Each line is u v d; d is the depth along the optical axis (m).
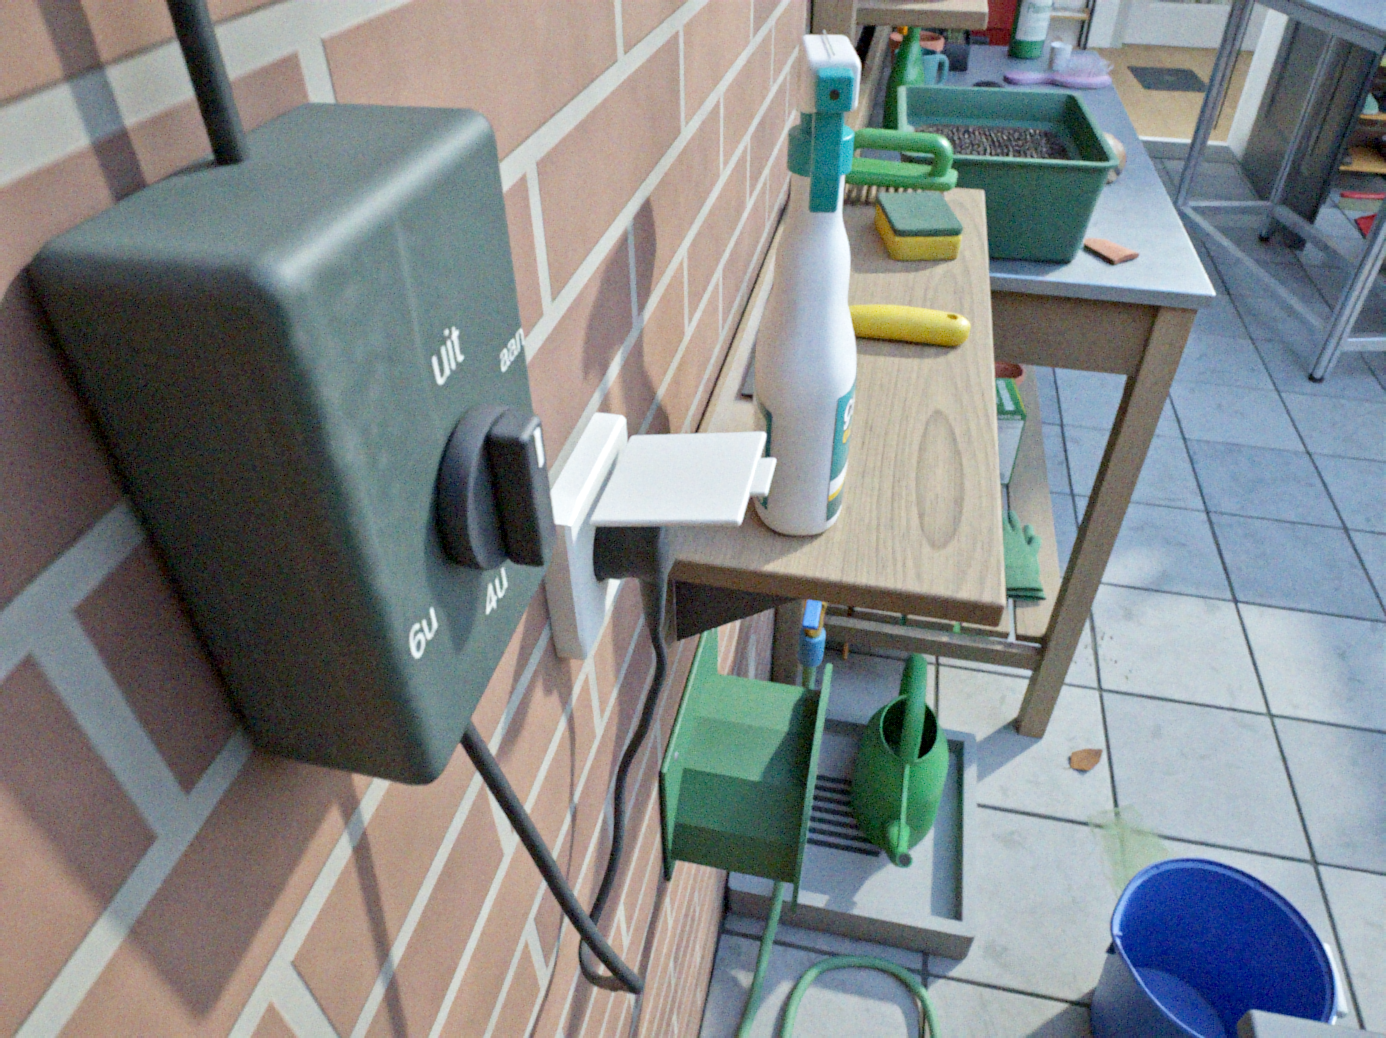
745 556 0.552
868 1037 1.246
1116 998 1.134
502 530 0.191
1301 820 1.489
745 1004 1.284
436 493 0.176
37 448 0.139
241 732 0.198
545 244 0.334
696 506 0.363
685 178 0.532
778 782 0.759
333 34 0.197
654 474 0.386
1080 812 1.509
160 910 0.179
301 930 0.231
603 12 0.360
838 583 0.535
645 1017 0.791
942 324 0.729
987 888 1.410
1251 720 1.644
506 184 0.294
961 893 1.340
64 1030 0.158
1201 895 1.201
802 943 1.351
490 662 0.214
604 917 0.578
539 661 0.389
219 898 0.197
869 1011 1.273
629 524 0.364
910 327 0.733
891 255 0.871
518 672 0.366
